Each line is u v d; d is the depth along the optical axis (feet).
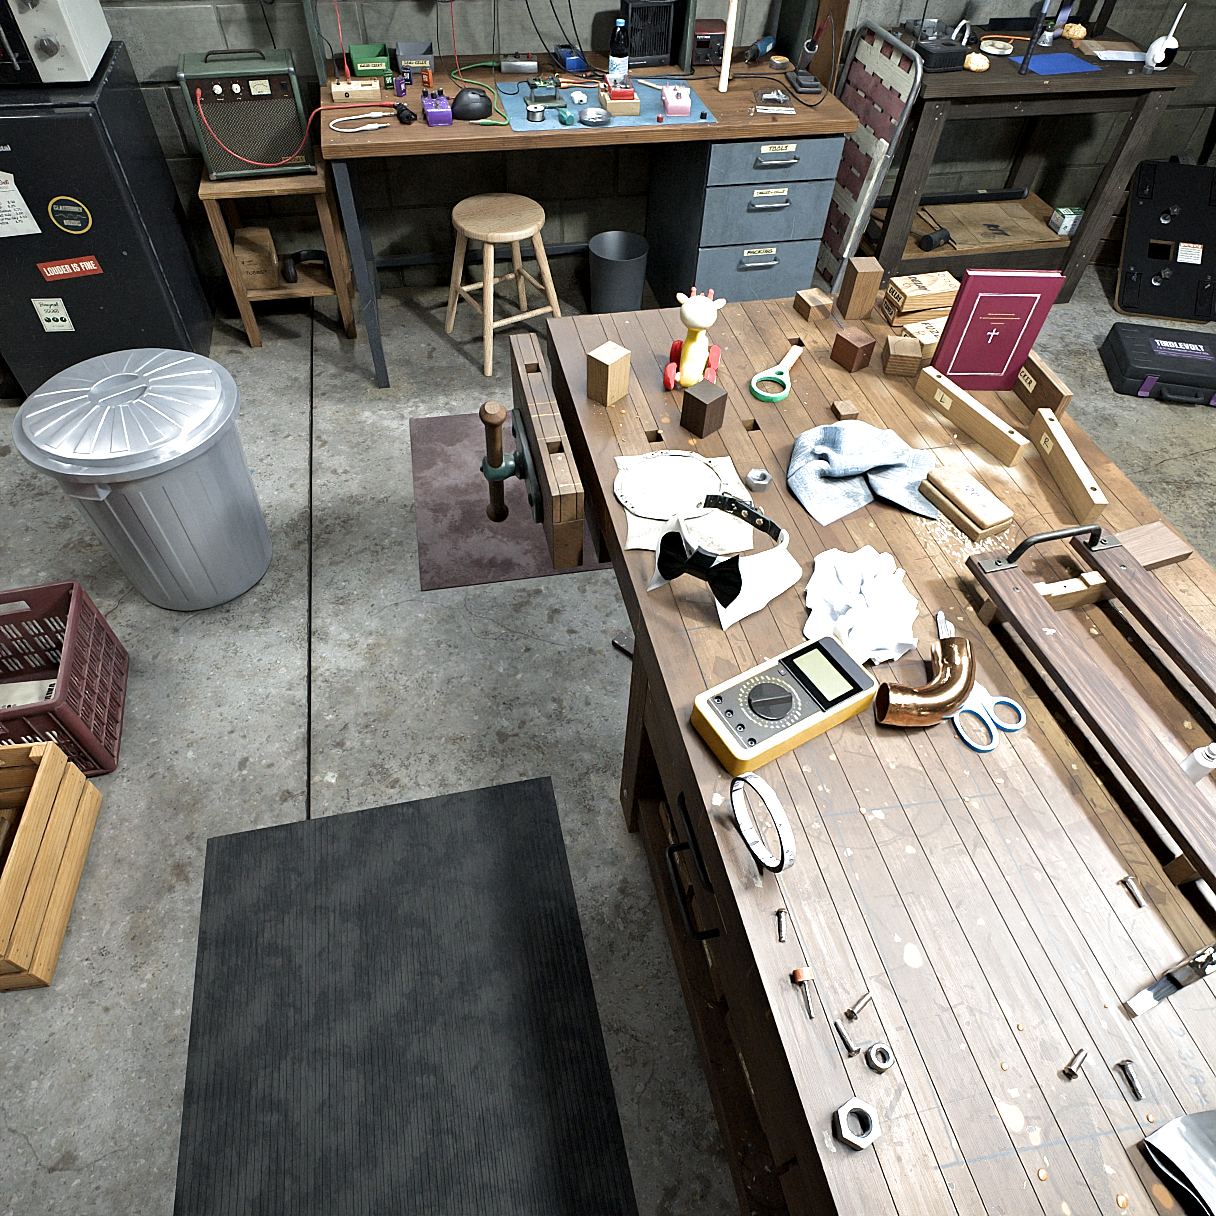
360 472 8.014
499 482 4.359
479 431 8.475
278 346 9.339
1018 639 3.210
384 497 7.799
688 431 3.976
